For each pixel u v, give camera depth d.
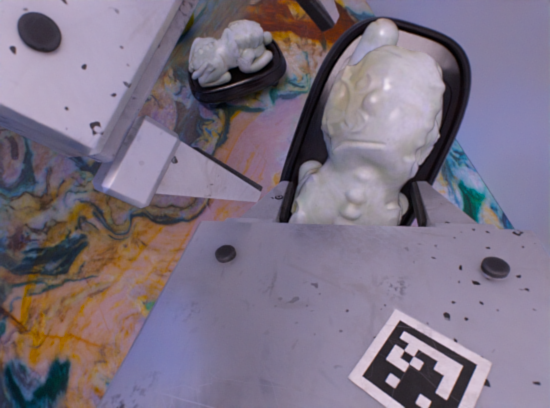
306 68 0.421
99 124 0.063
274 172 0.369
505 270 0.077
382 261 0.087
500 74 0.270
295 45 0.438
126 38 0.064
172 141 0.084
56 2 0.057
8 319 0.341
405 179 0.120
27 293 0.349
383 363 0.065
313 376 0.065
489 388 0.060
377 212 0.127
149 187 0.082
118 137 0.078
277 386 0.065
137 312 0.328
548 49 0.223
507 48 0.255
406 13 0.370
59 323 0.333
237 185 0.103
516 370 0.062
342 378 0.064
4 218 0.389
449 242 0.089
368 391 0.062
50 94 0.058
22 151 0.425
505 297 0.074
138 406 0.065
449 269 0.082
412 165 0.116
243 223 0.106
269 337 0.073
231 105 0.413
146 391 0.067
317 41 0.437
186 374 0.069
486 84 0.288
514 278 0.078
